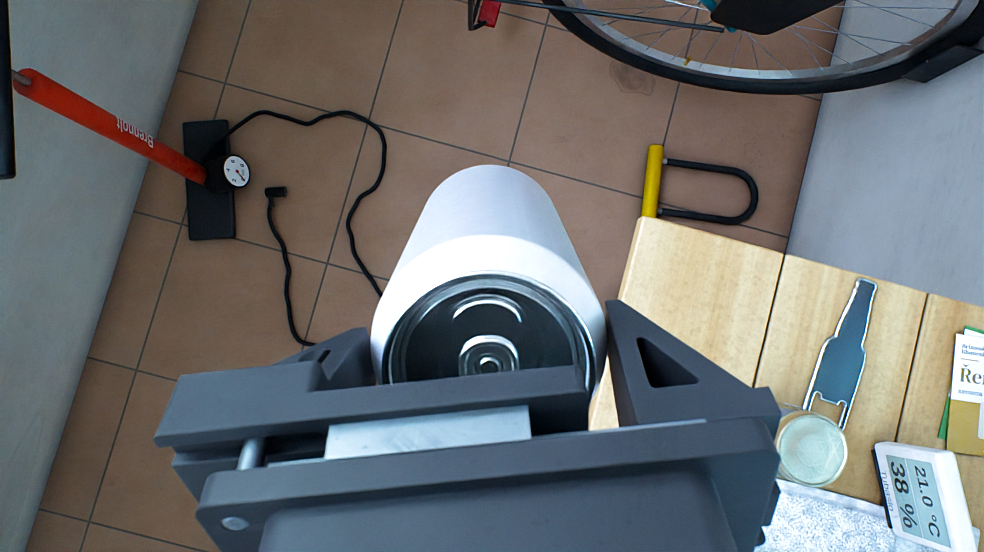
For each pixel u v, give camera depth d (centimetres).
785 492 58.9
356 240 134.3
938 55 96.8
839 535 58.8
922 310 60.8
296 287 133.2
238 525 12.4
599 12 103.3
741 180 138.0
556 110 137.6
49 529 128.4
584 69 138.4
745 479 12.1
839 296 60.6
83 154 113.0
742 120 138.9
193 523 129.4
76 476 129.2
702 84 129.0
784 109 139.4
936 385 60.4
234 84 135.6
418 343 17.2
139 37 119.8
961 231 88.1
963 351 60.4
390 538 11.5
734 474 12.0
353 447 12.9
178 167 116.5
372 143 135.8
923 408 60.2
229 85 135.5
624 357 16.9
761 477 12.1
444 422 13.1
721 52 139.7
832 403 59.9
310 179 134.8
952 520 50.9
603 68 138.6
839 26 141.1
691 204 137.3
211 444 14.1
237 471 12.4
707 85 128.8
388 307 17.6
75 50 104.3
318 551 11.4
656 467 11.8
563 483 11.9
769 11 89.8
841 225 118.4
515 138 136.9
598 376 18.2
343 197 134.8
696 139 138.3
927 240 94.3
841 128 128.1
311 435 14.0
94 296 127.8
